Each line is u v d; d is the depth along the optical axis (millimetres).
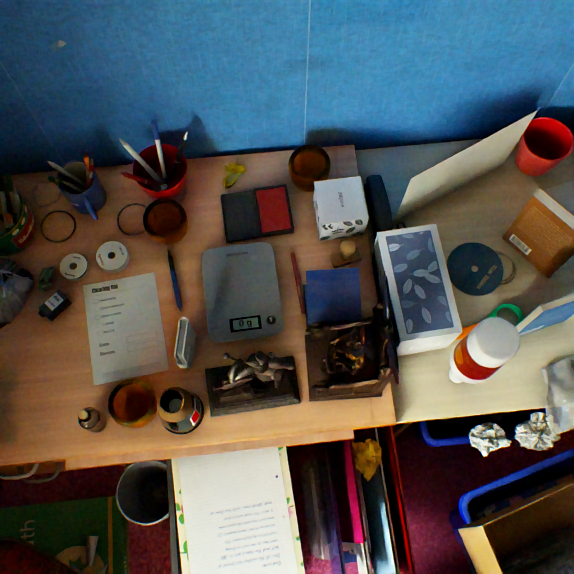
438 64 1282
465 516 1567
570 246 1281
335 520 1584
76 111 1301
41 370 1320
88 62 1173
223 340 1318
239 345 1339
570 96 1433
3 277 1347
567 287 1412
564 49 1279
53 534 1842
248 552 1339
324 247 1411
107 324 1350
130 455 1345
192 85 1263
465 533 1482
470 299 1401
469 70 1310
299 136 1468
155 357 1328
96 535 1842
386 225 1392
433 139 1540
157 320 1354
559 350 1366
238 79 1261
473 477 1995
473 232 1452
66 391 1306
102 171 1467
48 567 1554
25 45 1117
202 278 1386
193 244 1411
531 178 1497
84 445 1272
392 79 1311
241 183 1460
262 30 1143
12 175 1462
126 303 1365
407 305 1263
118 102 1288
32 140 1376
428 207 1471
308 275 1312
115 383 1312
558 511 1565
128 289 1375
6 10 1042
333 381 1302
